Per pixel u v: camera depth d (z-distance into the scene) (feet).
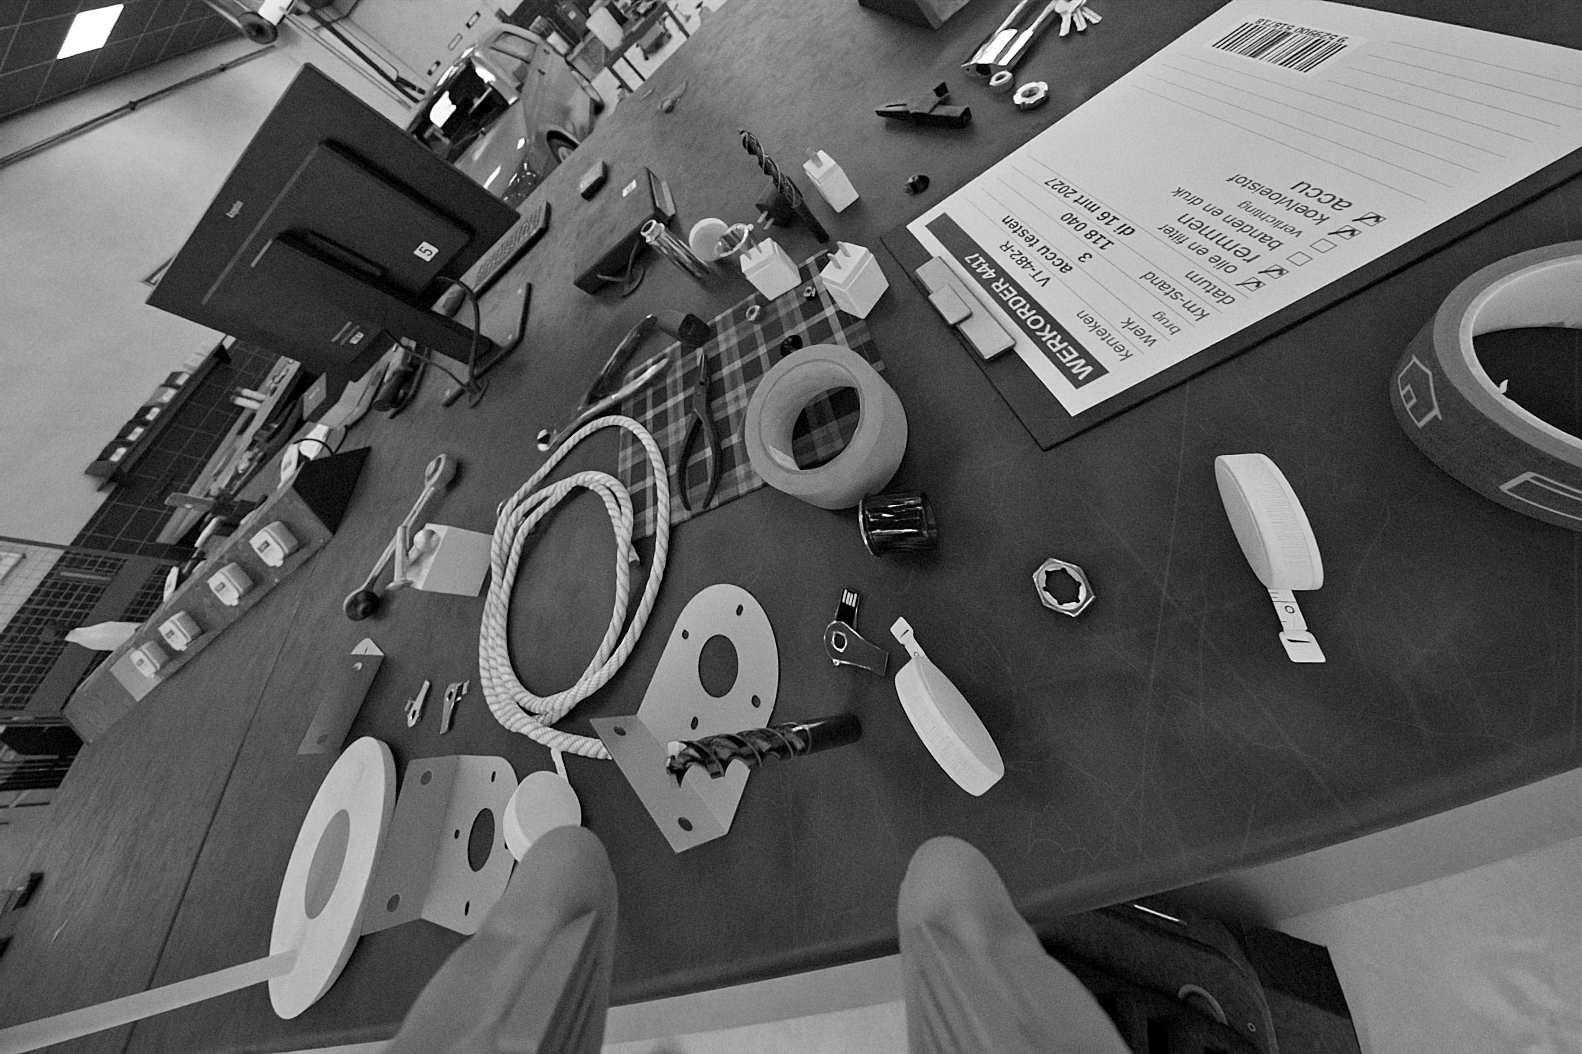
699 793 0.909
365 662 1.831
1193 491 0.708
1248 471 0.577
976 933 0.226
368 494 3.008
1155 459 0.756
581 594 1.393
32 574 9.547
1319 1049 1.610
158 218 15.538
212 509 4.646
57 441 10.925
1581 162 0.608
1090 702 0.660
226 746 2.391
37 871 3.421
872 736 0.796
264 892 1.574
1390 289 0.680
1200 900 2.179
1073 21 1.367
